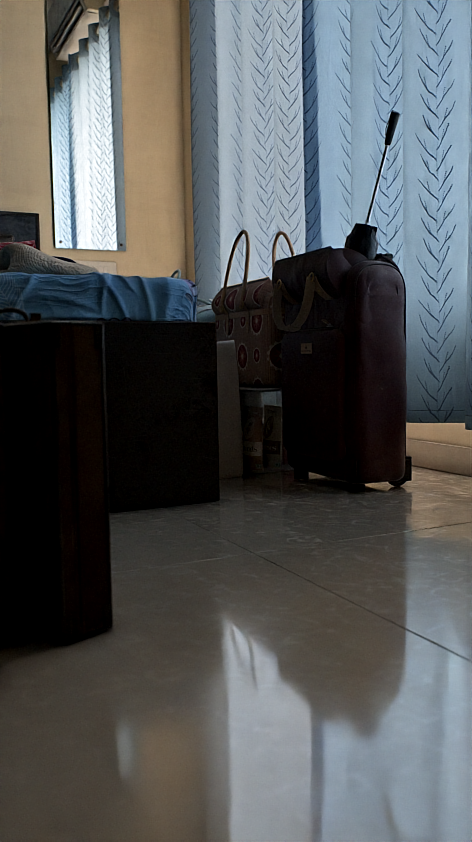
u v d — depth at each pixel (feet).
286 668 2.603
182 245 12.212
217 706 2.328
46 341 2.753
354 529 4.660
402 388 5.941
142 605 3.294
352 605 3.246
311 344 6.184
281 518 5.014
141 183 11.851
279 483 6.397
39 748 2.095
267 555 4.087
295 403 6.501
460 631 2.920
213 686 2.470
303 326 6.422
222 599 3.357
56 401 2.763
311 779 1.918
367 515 5.060
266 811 1.786
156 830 1.722
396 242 6.855
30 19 10.975
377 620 3.057
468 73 6.046
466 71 6.053
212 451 5.584
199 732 2.169
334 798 1.834
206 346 5.507
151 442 5.374
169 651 2.772
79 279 5.153
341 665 2.620
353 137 6.901
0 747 2.104
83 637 2.927
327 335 5.954
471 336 5.658
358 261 5.884
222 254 9.644
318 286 5.918
